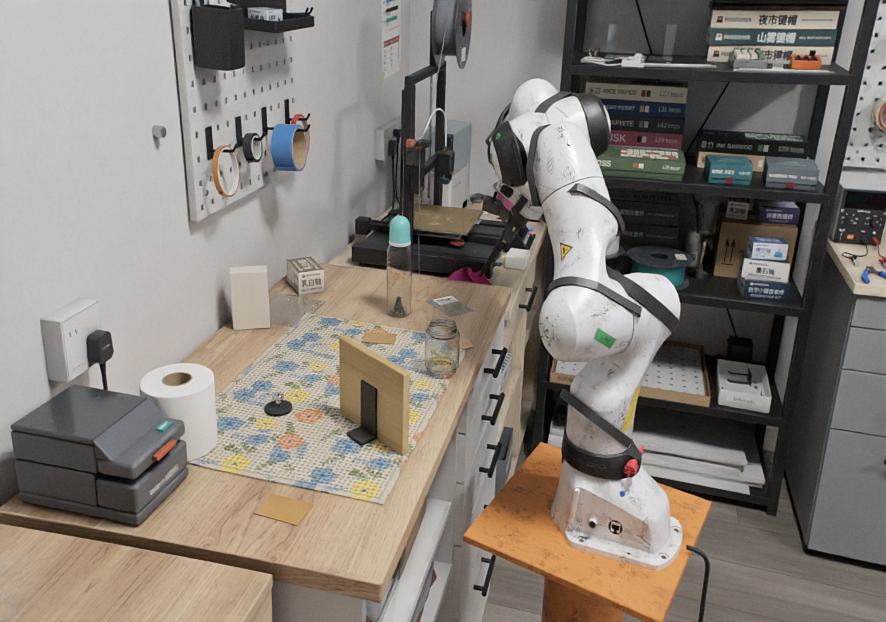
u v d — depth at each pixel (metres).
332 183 2.285
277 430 1.340
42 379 1.227
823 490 2.400
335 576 1.042
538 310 3.032
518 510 1.446
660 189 2.428
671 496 1.505
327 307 1.819
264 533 1.110
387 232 2.381
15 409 1.183
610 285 1.272
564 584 1.297
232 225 1.736
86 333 1.258
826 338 2.466
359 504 1.172
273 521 1.133
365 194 2.579
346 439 1.321
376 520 1.141
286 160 1.756
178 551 1.094
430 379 1.518
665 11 2.660
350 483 1.213
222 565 1.053
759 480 2.665
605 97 2.631
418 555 1.507
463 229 2.250
